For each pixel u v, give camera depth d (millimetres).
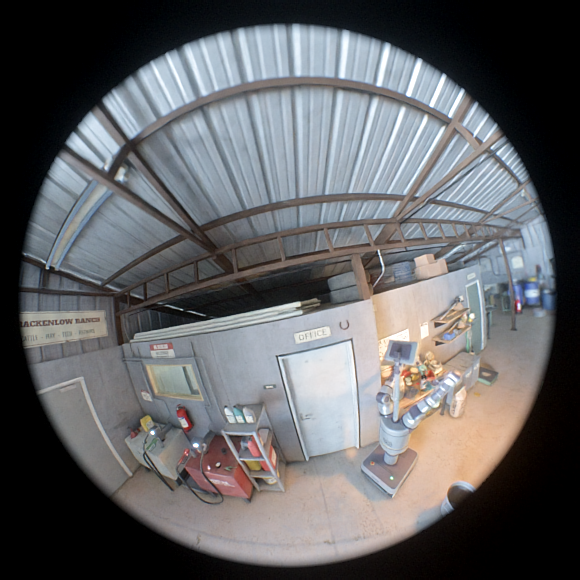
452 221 1411
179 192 832
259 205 1236
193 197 932
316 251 2277
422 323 1746
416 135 523
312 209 1408
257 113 476
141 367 1409
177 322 3310
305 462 1258
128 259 1224
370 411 1318
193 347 1460
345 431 1364
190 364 1447
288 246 2025
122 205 645
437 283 1776
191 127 431
